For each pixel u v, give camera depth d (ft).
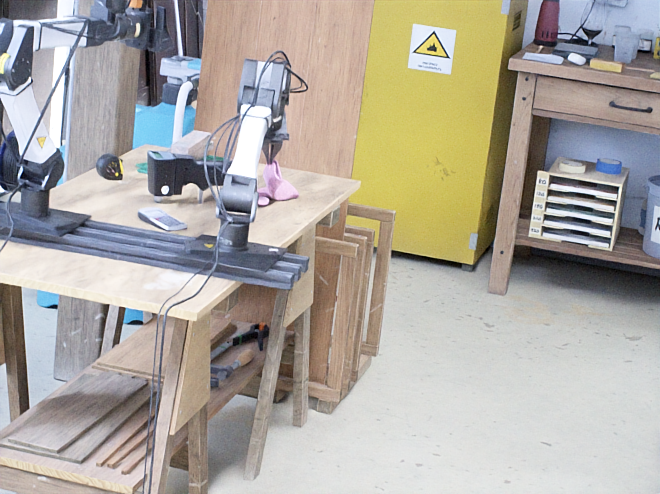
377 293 16.433
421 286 19.551
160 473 11.260
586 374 17.183
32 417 12.161
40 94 22.406
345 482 13.896
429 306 18.836
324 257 15.262
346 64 14.878
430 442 14.945
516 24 20.137
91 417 12.189
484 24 19.439
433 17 19.591
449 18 19.540
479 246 20.372
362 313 15.645
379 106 20.034
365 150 20.214
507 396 16.301
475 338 17.916
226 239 11.404
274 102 11.859
